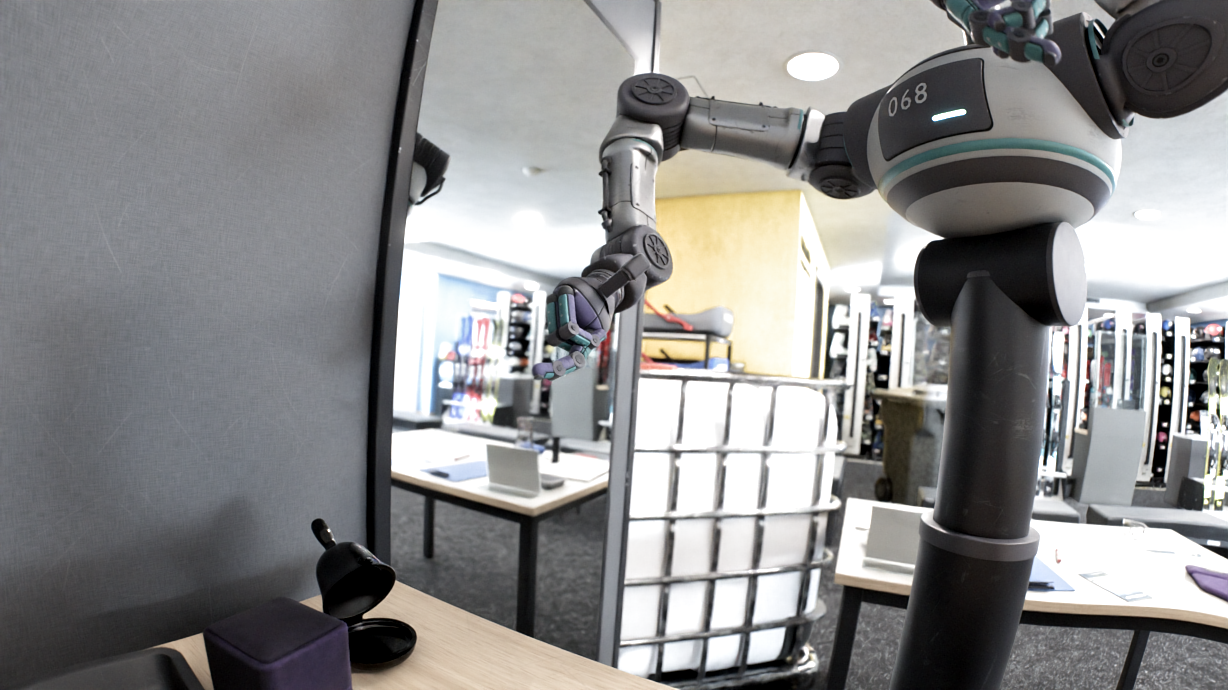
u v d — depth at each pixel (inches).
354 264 19.41
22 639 8.92
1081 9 41.56
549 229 30.09
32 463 9.48
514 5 25.10
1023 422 14.65
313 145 17.12
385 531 20.86
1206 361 179.47
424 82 20.61
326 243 18.19
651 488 60.59
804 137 21.36
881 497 177.95
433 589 23.48
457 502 24.76
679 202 148.39
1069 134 11.52
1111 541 48.06
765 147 21.98
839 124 21.20
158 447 13.18
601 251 19.17
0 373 8.68
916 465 159.42
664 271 18.74
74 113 9.42
